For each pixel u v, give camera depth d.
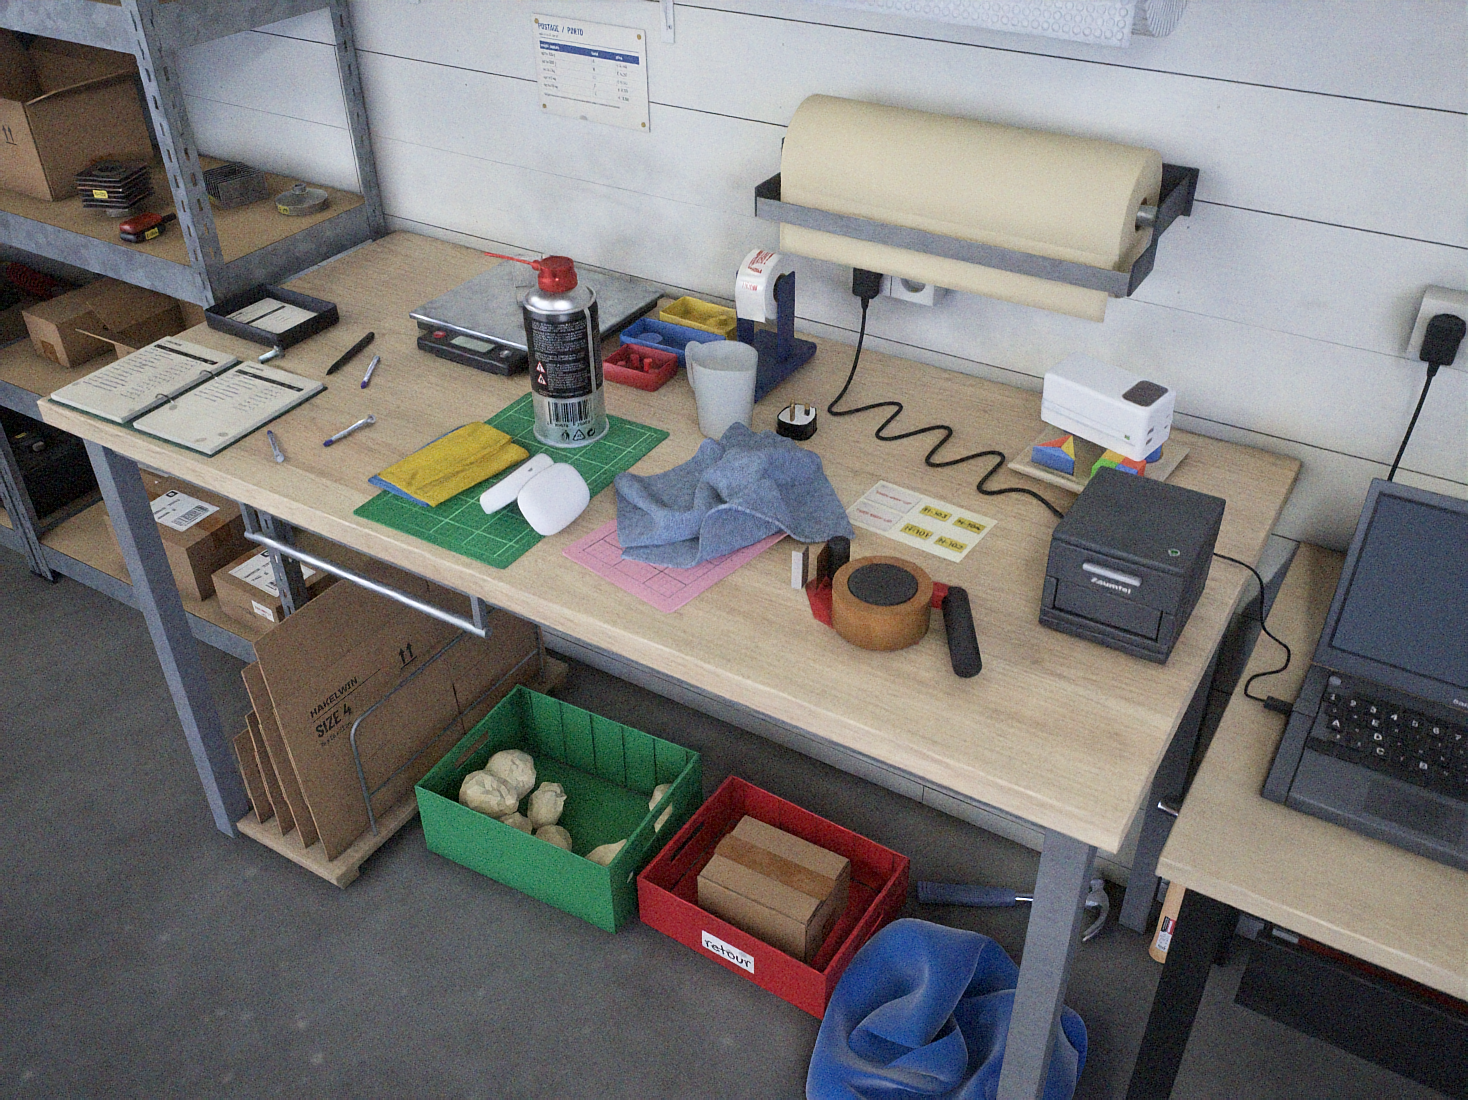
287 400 1.841
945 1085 1.923
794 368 1.906
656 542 1.541
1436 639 1.441
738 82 1.867
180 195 2.031
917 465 1.704
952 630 1.365
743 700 1.381
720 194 1.980
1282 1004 1.362
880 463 1.709
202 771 2.304
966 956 2.012
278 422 1.813
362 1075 1.992
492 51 2.071
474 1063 2.007
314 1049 2.030
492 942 2.190
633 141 2.015
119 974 2.146
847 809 2.427
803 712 1.340
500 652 2.562
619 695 2.690
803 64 1.799
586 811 2.418
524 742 2.544
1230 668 1.929
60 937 2.208
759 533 1.544
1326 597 1.663
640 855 2.194
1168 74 1.556
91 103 2.366
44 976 2.144
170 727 2.626
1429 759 1.396
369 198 2.345
